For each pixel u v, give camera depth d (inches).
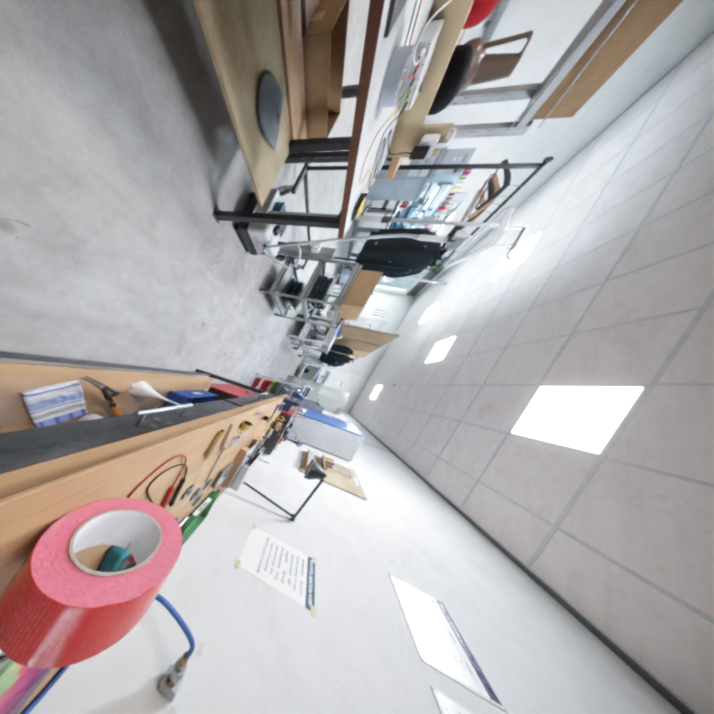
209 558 28.73
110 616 5.79
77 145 25.64
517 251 118.01
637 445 41.80
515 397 72.15
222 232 53.18
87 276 32.97
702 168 55.99
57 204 26.55
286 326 150.37
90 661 17.15
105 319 38.54
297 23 35.06
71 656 5.46
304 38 37.20
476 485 68.77
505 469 62.91
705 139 58.93
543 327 76.27
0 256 24.64
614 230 70.17
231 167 46.18
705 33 75.09
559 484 49.72
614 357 52.52
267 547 33.32
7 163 22.09
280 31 33.73
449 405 103.15
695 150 59.85
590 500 43.83
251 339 104.75
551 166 121.62
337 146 41.99
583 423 51.50
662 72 84.44
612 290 61.06
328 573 31.97
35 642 5.29
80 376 32.16
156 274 43.01
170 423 17.55
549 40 84.86
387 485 74.81
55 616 5.39
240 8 25.20
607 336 56.26
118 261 35.75
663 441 39.16
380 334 146.46
